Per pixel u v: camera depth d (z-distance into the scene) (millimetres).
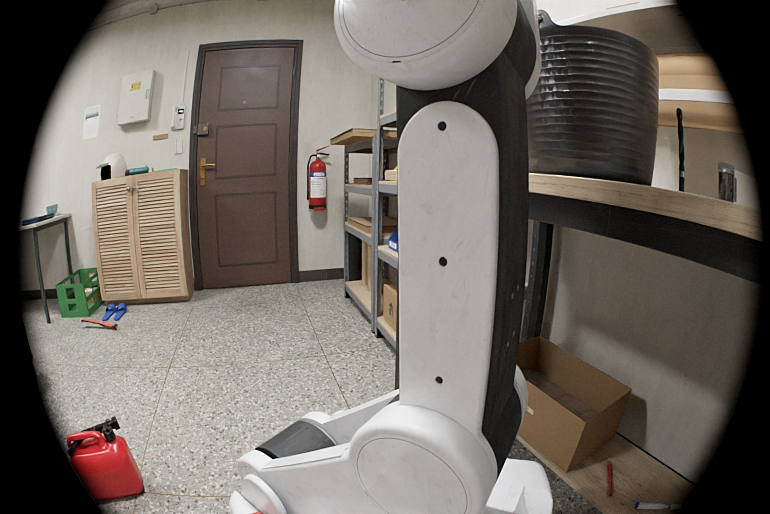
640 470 620
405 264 294
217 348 1791
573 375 990
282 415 1299
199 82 2360
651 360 779
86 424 871
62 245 2041
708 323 585
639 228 318
